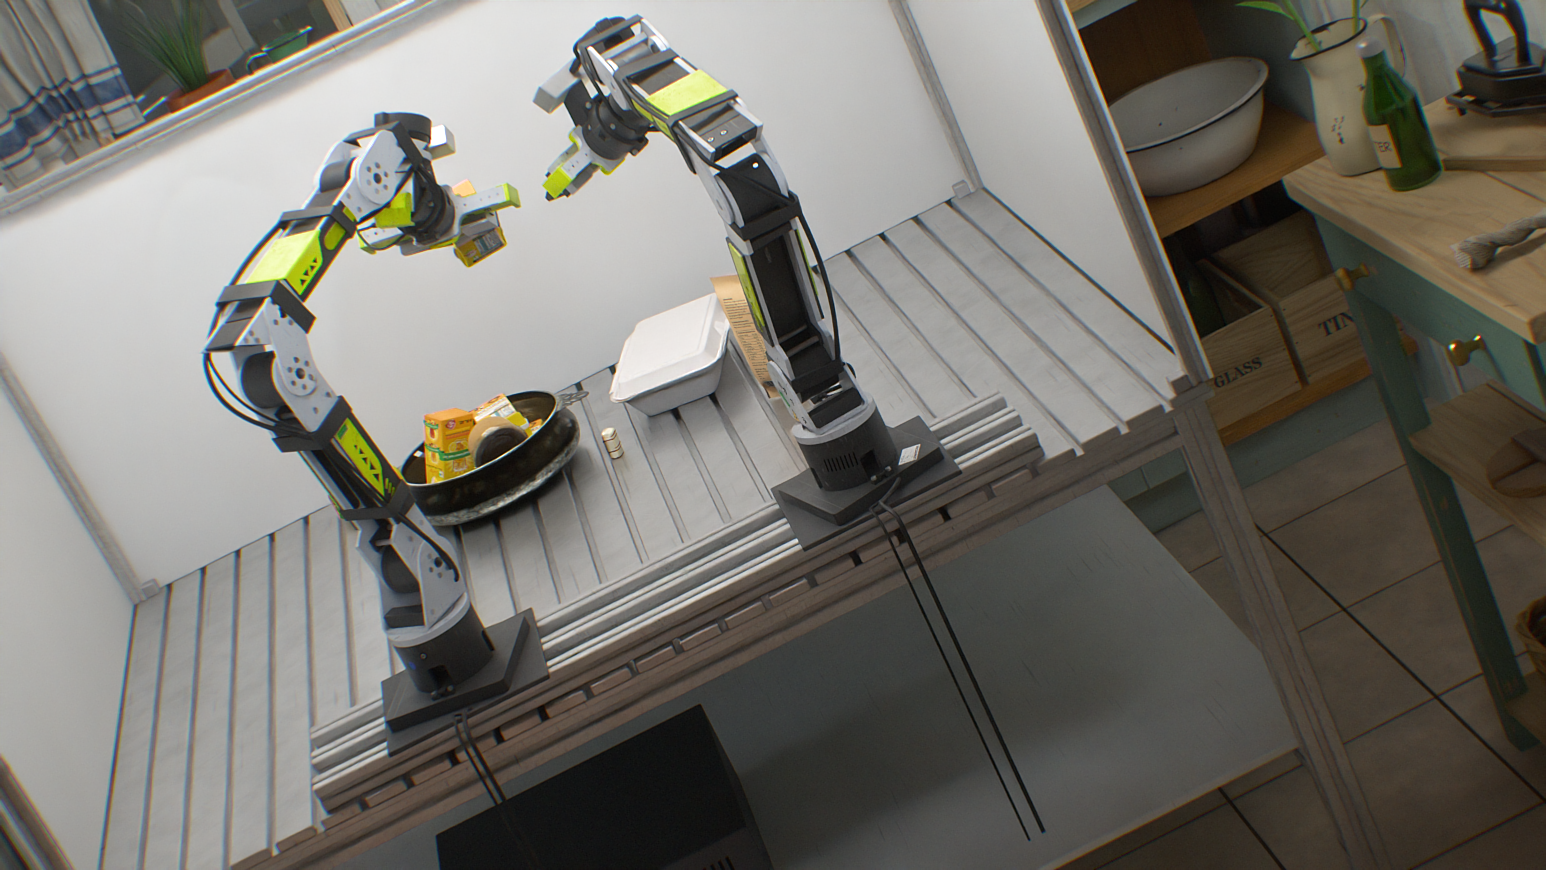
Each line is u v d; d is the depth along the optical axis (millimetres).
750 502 2909
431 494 3198
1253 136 3861
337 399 2589
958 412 2811
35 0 3860
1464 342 2463
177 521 3484
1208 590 3762
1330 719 2858
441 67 3355
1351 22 2745
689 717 3295
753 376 3262
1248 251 4164
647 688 2694
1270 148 3888
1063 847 2909
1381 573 3600
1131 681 3166
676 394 3263
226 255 3380
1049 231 3198
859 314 3298
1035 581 3504
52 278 3345
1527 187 2542
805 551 2655
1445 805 3071
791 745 3387
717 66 3426
